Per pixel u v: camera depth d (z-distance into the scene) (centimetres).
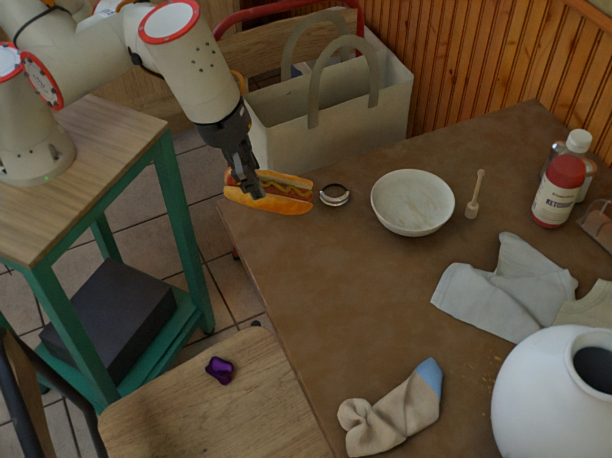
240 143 91.1
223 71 81.6
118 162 119.6
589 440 67.3
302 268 107.5
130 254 203.9
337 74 136.9
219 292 194.2
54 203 113.3
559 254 108.3
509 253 106.7
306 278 106.2
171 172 134.2
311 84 119.5
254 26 281.7
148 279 166.8
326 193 118.3
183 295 175.6
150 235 208.7
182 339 168.4
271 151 127.2
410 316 101.2
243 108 87.6
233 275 197.9
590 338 70.6
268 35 146.5
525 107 132.6
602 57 118.8
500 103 151.2
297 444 117.4
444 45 163.4
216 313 189.2
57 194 114.7
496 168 121.5
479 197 116.9
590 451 67.3
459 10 152.6
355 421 88.0
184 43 75.2
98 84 81.3
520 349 76.1
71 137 124.3
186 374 126.9
